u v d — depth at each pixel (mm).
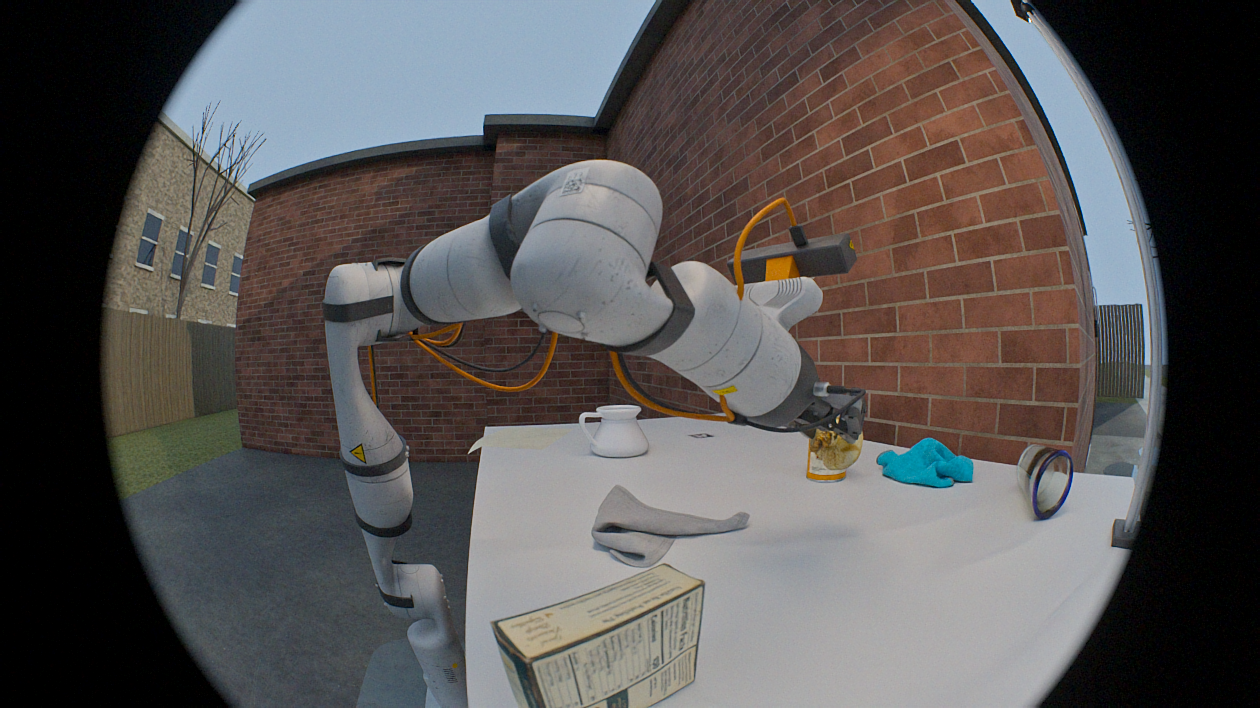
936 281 714
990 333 570
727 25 1371
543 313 209
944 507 402
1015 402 497
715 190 1704
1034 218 390
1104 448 1079
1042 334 420
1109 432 1236
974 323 614
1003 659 80
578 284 195
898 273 830
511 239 241
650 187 226
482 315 278
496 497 600
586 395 3569
